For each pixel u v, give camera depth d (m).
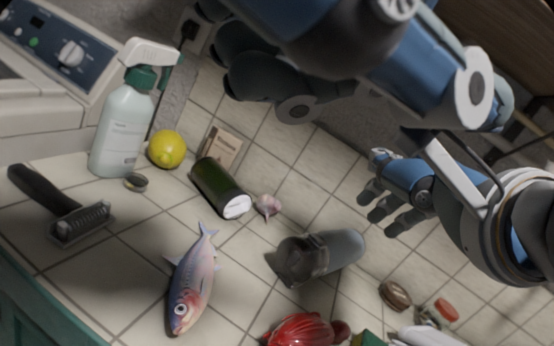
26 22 0.611
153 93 0.716
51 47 0.603
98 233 0.372
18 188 0.352
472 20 0.393
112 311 0.300
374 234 0.658
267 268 0.504
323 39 0.068
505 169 0.546
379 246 0.663
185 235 0.462
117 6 0.666
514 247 0.212
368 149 0.614
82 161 0.470
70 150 0.620
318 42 0.070
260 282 0.465
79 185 0.422
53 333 0.290
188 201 0.543
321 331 0.349
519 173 0.190
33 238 0.312
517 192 0.185
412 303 0.621
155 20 0.652
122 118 0.419
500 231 0.185
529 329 0.617
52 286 0.283
